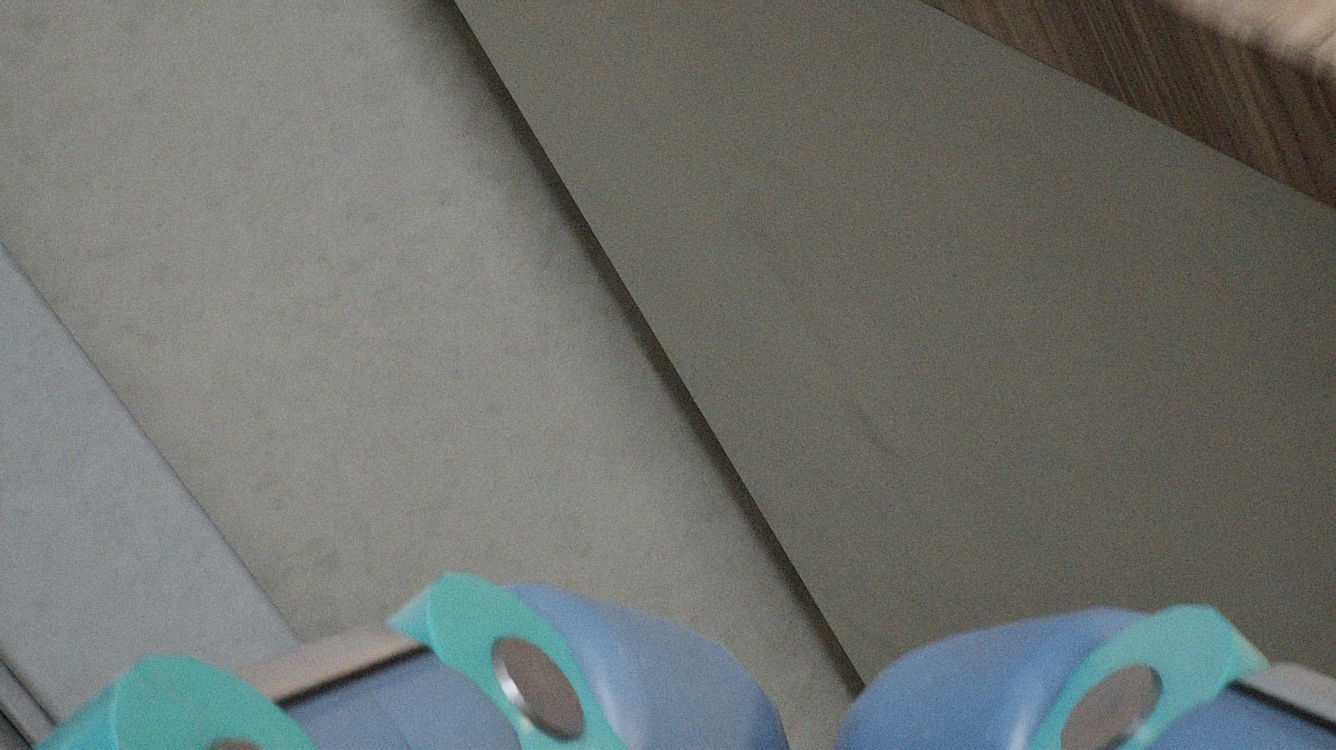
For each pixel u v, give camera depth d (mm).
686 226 699
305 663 150
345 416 777
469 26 755
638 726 167
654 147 678
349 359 772
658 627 175
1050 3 458
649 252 736
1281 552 555
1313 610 562
